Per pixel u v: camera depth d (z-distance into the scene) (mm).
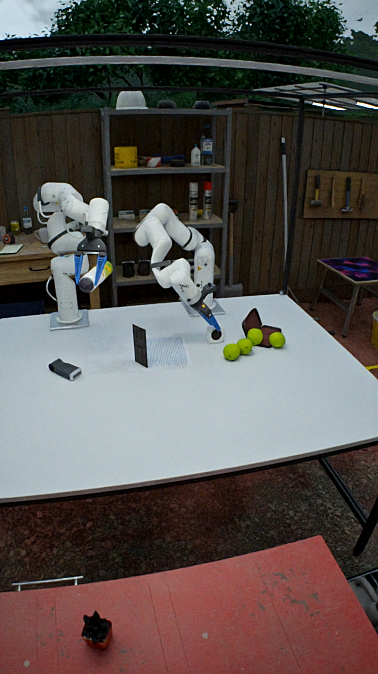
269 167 3451
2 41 593
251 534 1851
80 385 1541
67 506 1987
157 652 857
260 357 1724
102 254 1501
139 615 943
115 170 2806
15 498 1071
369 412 1395
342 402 1450
